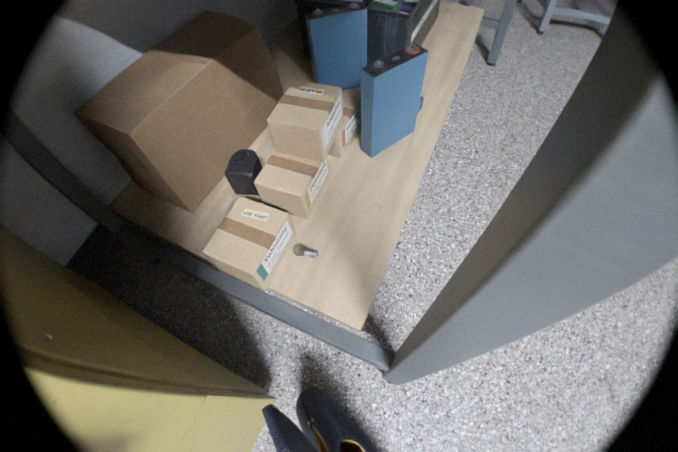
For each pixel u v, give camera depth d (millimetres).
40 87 434
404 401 574
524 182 96
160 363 291
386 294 689
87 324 259
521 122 958
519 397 560
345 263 530
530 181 90
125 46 557
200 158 567
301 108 515
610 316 624
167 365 301
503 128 946
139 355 271
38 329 159
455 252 734
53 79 452
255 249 466
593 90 60
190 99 495
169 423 232
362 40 682
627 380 547
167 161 499
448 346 194
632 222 58
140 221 600
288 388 597
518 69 1115
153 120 446
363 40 683
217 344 649
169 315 686
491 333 144
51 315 207
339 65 718
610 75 52
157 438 221
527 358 597
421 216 792
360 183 620
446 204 807
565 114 75
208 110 540
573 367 578
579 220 65
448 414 556
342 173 637
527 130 938
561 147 71
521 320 119
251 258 458
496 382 579
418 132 688
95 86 532
